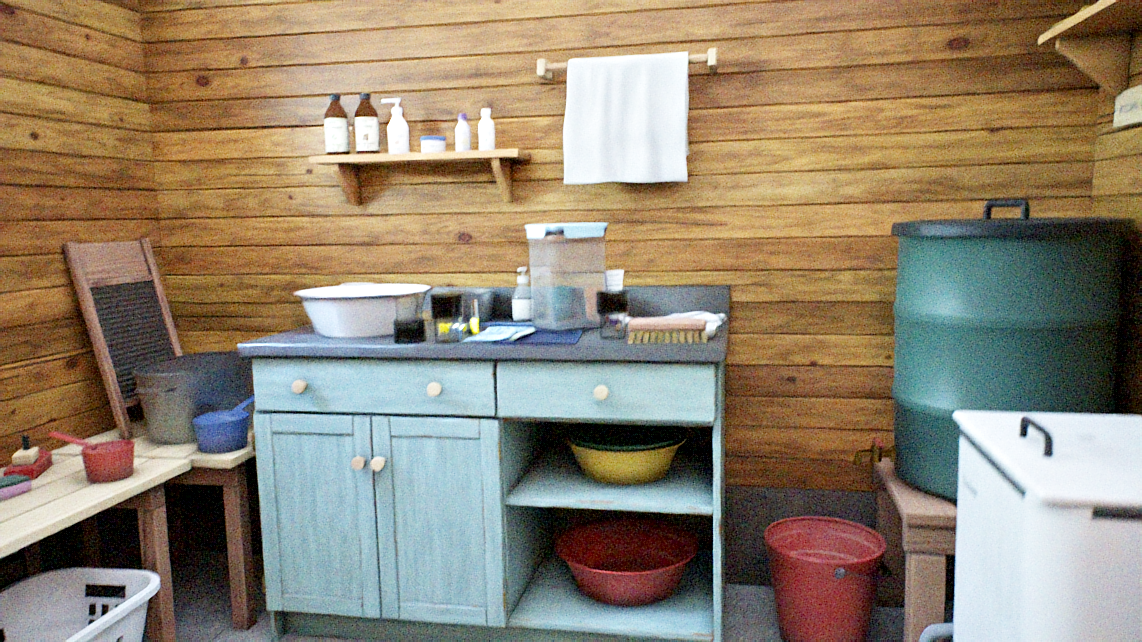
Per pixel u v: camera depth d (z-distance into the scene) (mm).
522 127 2431
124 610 1874
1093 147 2151
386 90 2496
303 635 2255
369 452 2075
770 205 2327
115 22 2522
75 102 2372
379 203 2549
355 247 2584
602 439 2331
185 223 2687
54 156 2300
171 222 2696
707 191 2352
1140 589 1009
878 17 2207
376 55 2488
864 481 2376
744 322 2382
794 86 2270
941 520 1848
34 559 2185
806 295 2338
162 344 2594
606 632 2037
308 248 2615
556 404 1963
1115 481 1057
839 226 2296
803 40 2250
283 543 2164
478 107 2448
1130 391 1951
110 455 1971
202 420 2270
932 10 2180
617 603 2130
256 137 2599
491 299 2400
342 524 2123
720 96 2311
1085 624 1028
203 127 2629
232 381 2368
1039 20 2136
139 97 2617
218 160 2638
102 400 2470
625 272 2435
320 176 2575
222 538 2823
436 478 2055
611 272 2233
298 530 2150
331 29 2504
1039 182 2185
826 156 2278
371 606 2133
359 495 2097
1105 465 1121
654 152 2263
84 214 2402
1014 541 1115
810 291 2334
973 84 2184
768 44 2268
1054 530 1034
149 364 2443
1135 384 1927
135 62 2601
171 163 2667
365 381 2051
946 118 2207
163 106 2646
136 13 2608
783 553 2057
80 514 1805
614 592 2112
